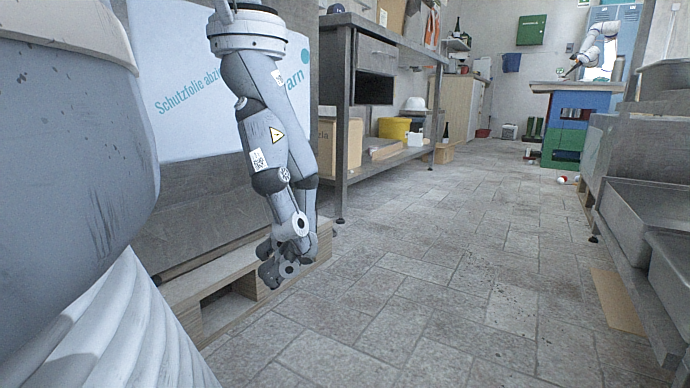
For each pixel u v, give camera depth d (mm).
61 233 71
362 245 1234
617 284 985
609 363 681
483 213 1622
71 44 80
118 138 100
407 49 1733
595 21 4346
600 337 760
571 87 2584
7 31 62
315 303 876
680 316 542
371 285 968
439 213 1608
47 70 74
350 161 1596
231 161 751
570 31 4528
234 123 740
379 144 2344
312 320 808
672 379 637
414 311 851
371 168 1650
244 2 322
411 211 1627
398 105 3539
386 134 2945
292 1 835
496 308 869
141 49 543
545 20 4533
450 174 2482
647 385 624
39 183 66
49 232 67
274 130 331
